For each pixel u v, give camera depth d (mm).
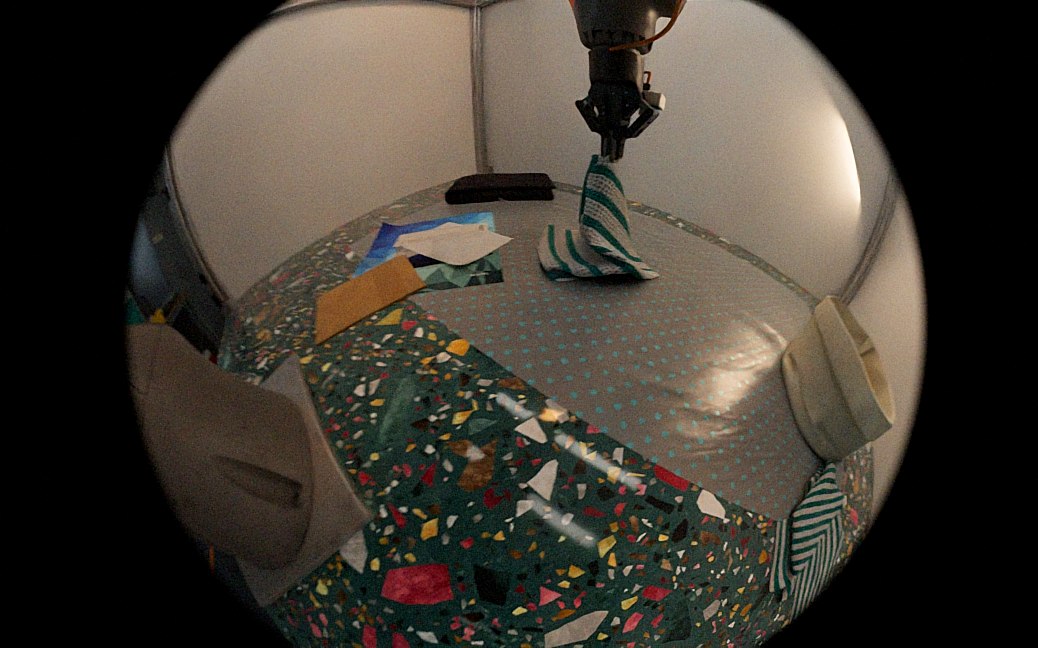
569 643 61
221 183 183
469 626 74
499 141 883
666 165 570
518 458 190
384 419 208
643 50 127
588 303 329
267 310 336
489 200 652
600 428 207
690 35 190
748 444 168
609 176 294
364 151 567
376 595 79
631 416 213
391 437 196
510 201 657
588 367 256
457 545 131
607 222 333
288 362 230
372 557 108
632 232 514
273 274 458
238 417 88
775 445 156
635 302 333
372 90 430
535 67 547
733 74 211
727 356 257
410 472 174
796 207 327
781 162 290
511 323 303
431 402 226
